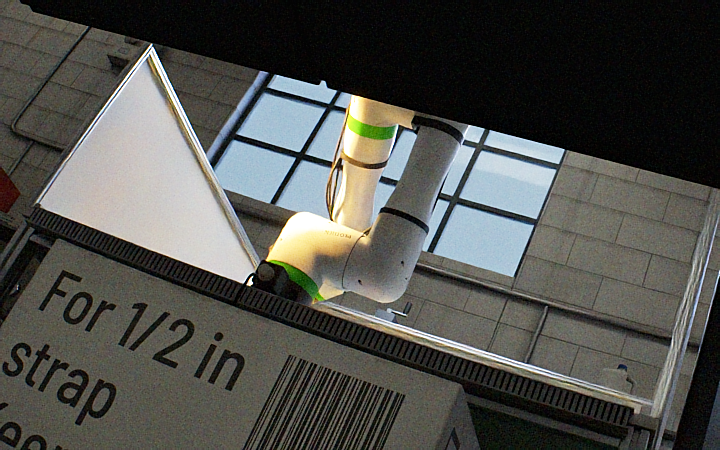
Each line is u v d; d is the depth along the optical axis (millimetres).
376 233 1957
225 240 2884
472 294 4499
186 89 5254
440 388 313
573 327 4410
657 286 4563
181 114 2443
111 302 325
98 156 2141
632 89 750
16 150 4927
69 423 294
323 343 321
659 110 761
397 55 806
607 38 712
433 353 1711
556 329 4400
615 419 1647
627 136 800
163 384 306
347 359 318
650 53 711
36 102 5160
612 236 4734
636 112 771
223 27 851
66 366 307
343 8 776
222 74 5334
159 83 2333
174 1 841
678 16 671
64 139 4991
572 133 820
